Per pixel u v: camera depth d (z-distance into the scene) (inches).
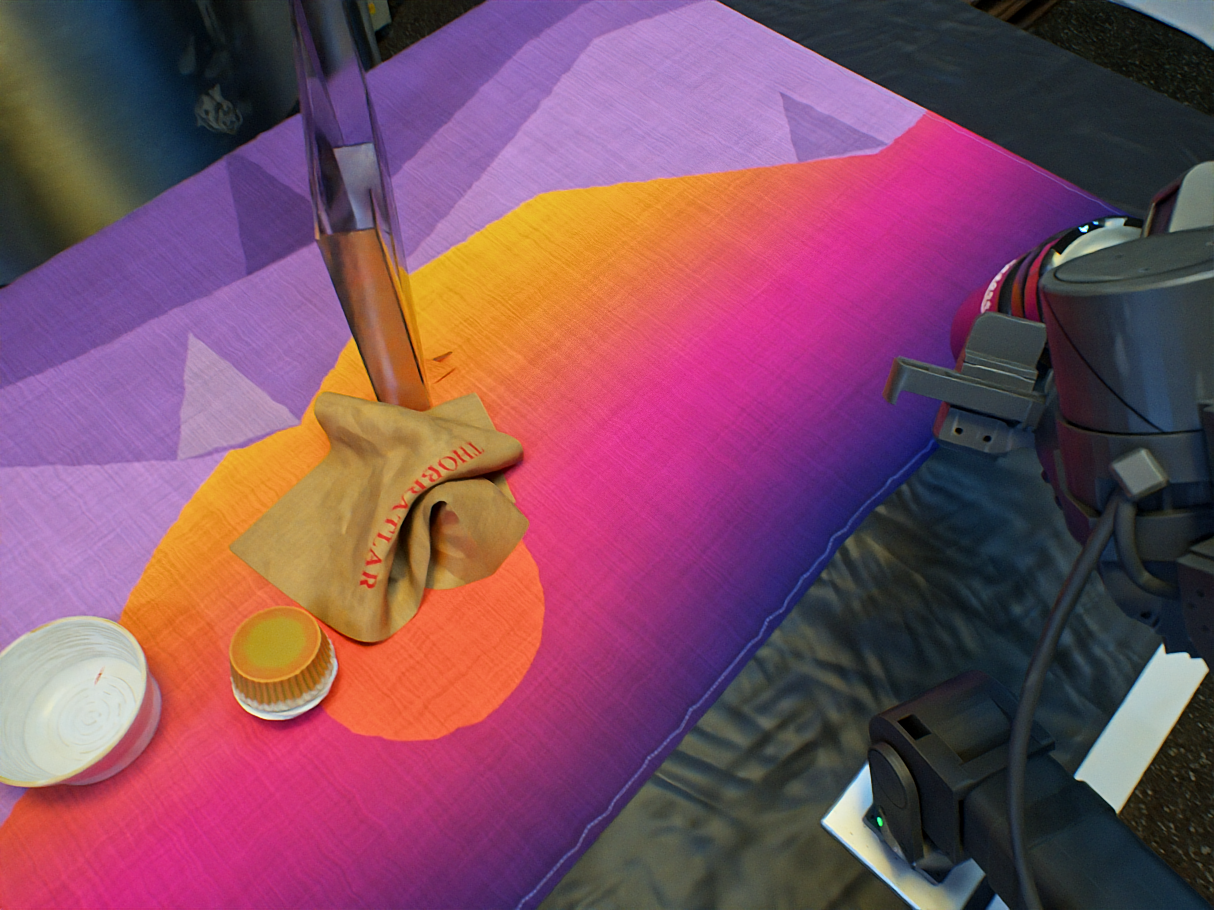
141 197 49.98
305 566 26.48
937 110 36.85
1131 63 85.82
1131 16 89.53
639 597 25.99
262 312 31.61
